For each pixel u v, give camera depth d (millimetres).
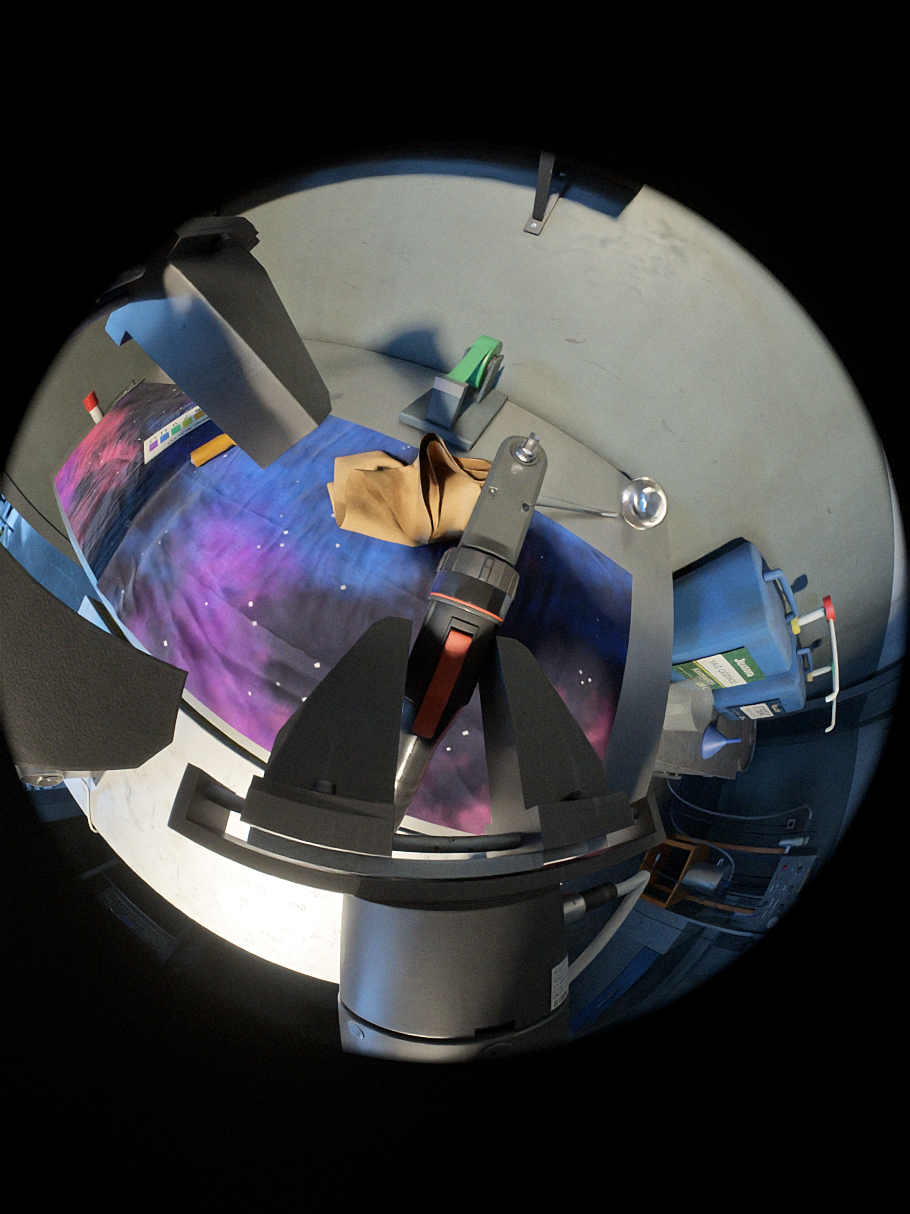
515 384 390
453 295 265
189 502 207
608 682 266
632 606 315
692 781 1224
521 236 132
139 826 108
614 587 315
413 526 252
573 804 57
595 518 353
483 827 188
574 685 254
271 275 210
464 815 189
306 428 53
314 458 268
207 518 213
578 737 83
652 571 355
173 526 191
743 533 363
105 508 166
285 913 138
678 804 1135
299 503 246
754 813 774
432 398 279
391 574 246
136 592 161
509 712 87
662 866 845
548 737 81
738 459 264
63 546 240
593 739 240
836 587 196
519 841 55
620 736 249
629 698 268
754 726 712
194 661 172
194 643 177
